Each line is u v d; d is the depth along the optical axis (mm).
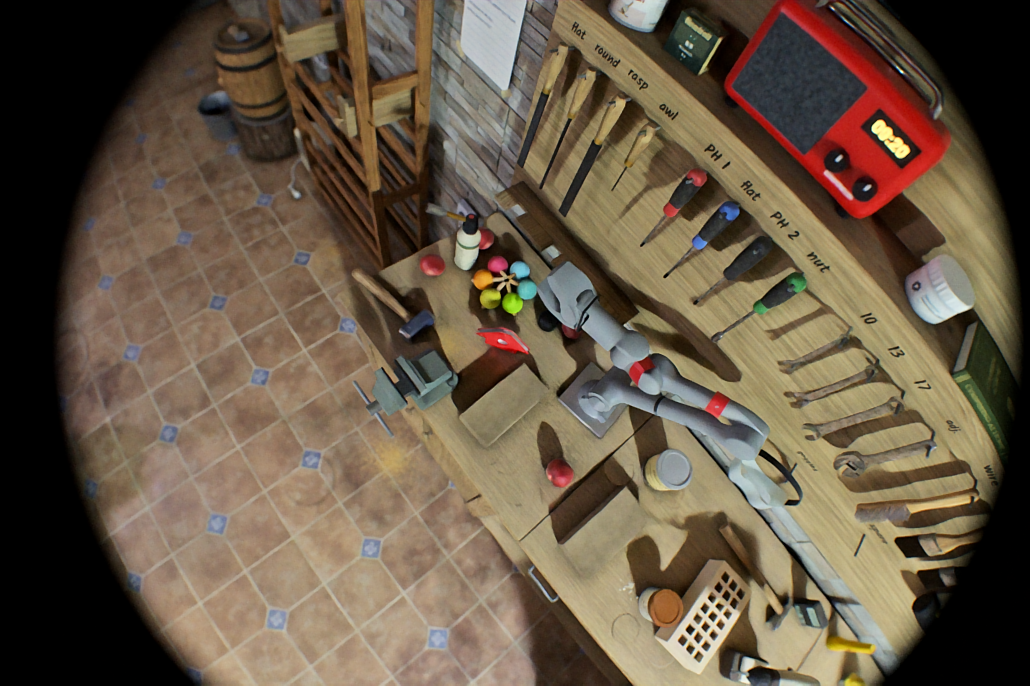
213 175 2126
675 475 1047
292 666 1415
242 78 1774
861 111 416
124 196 1952
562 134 863
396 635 1550
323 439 1772
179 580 1421
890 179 430
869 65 391
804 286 652
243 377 1785
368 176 1397
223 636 1389
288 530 1605
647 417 1196
